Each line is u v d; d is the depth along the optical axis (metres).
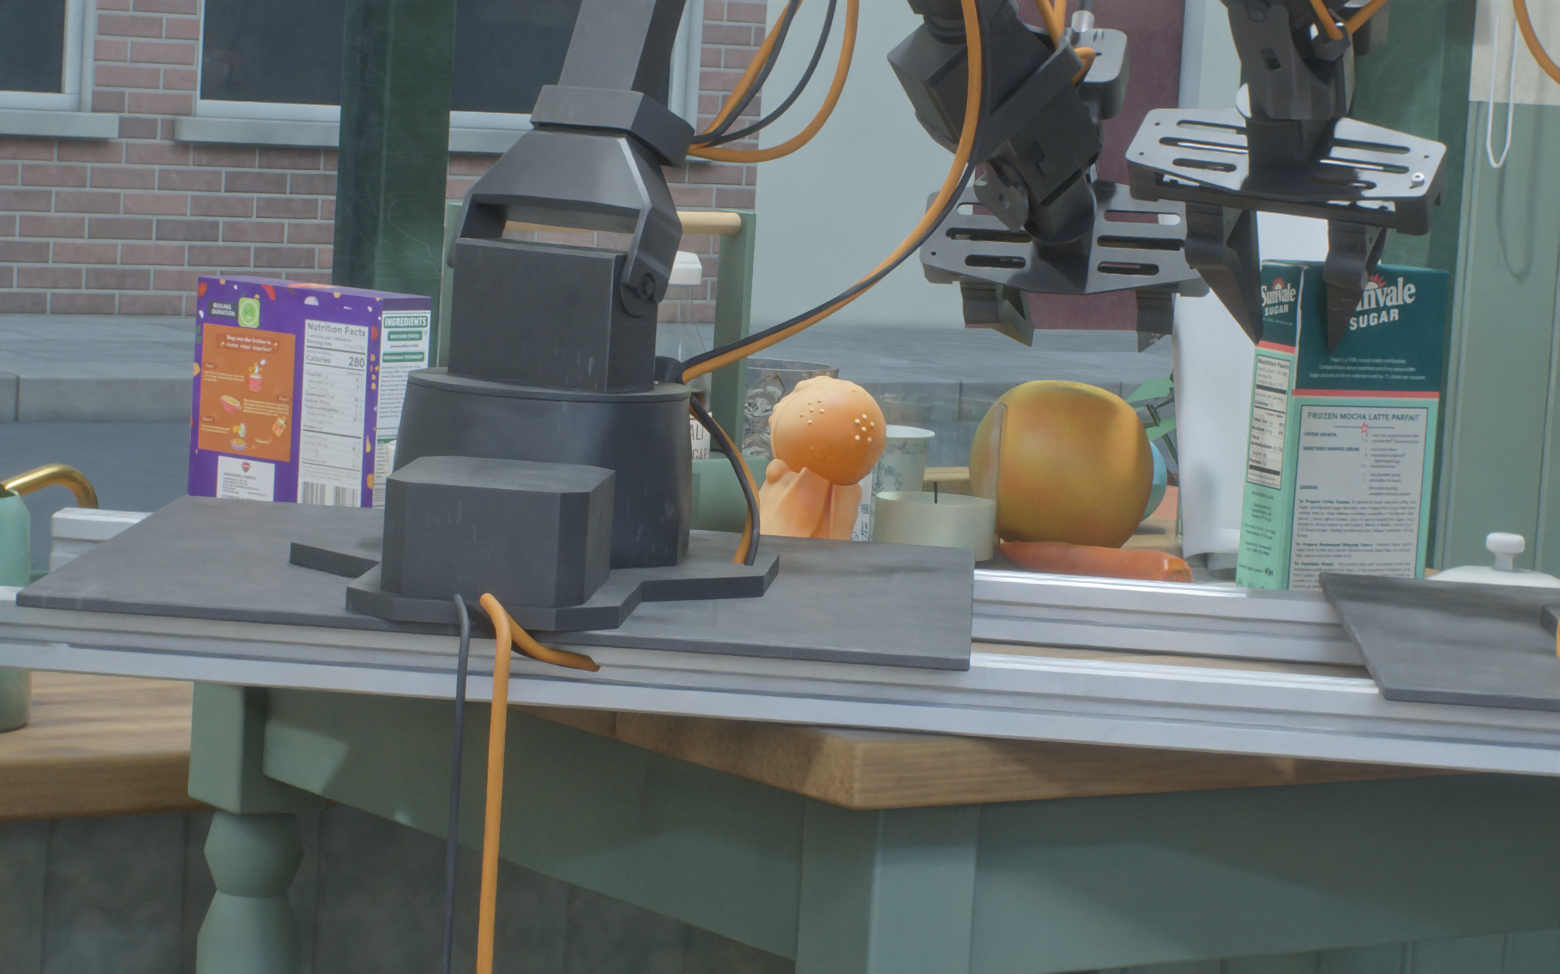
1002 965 1.982
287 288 2.365
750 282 2.512
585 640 1.842
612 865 2.106
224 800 2.374
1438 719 1.858
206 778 2.390
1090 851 2.003
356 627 1.846
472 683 1.876
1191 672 1.880
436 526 1.842
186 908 2.790
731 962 3.025
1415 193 2.201
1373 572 2.330
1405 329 2.326
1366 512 2.324
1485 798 2.135
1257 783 1.964
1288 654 2.150
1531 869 2.158
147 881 2.770
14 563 2.511
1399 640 1.968
